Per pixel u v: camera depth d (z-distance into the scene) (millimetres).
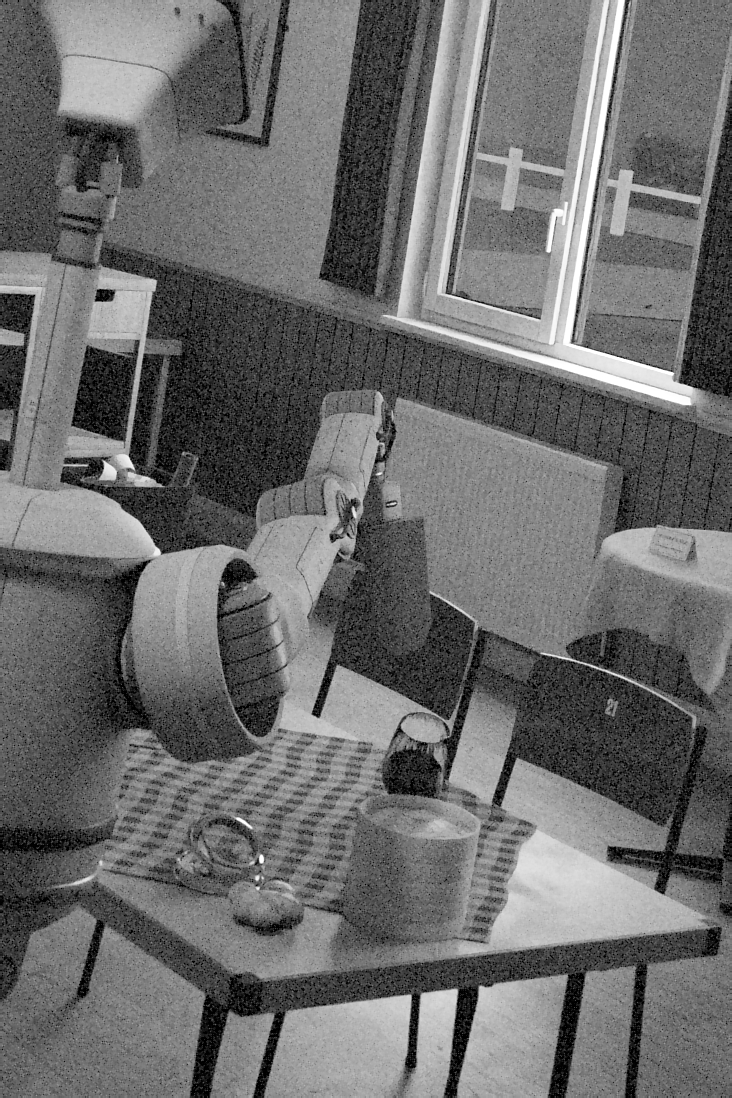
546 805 6573
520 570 7767
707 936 3431
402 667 4854
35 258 8173
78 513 2621
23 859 2584
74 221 2680
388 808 3291
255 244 9121
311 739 4028
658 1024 5162
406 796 3315
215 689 2545
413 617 3354
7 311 7828
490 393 8068
